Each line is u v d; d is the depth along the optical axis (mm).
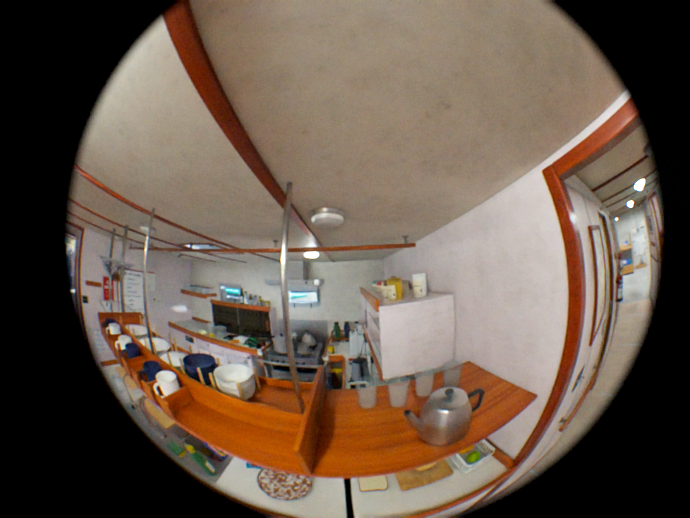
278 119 200
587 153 114
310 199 482
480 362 476
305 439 149
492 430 127
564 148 183
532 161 277
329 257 1782
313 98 177
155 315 945
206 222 544
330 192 453
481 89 146
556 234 253
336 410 335
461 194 494
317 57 118
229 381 315
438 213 668
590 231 225
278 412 221
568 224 208
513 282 405
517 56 69
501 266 468
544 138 191
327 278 2311
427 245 1076
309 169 341
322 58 120
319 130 239
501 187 433
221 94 116
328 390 449
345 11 64
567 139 157
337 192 456
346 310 2220
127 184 135
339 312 2202
